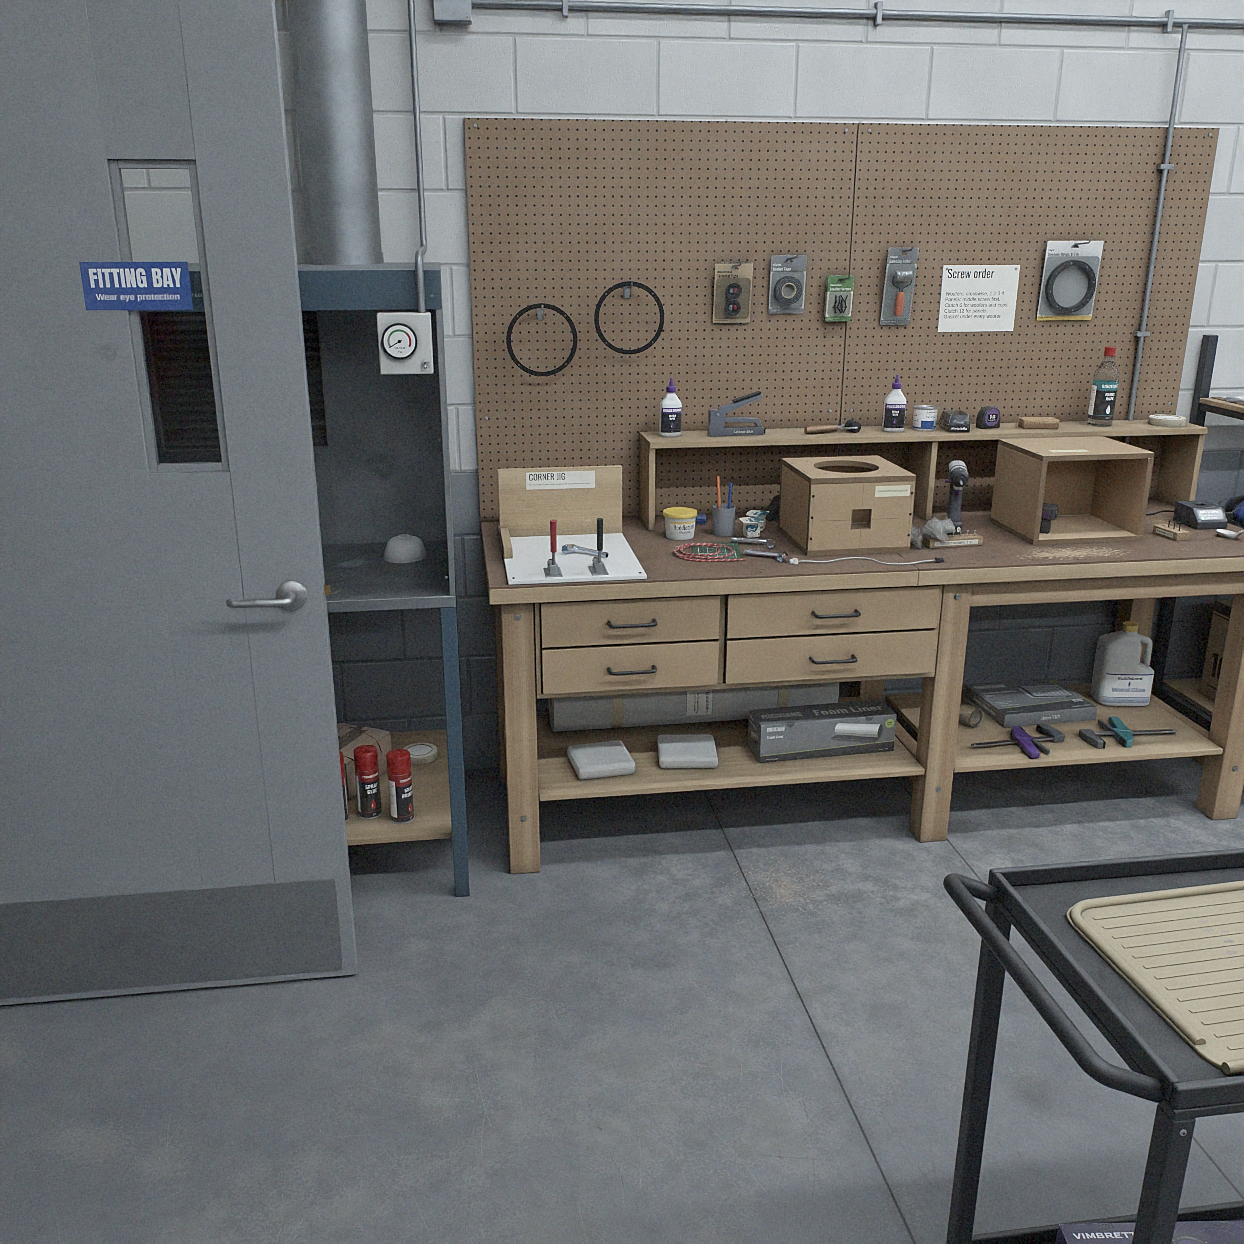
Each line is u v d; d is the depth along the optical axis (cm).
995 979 166.2
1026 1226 210.6
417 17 314.5
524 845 322.8
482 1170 223.0
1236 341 379.4
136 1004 270.7
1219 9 344.9
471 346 344.2
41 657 244.4
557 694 309.8
